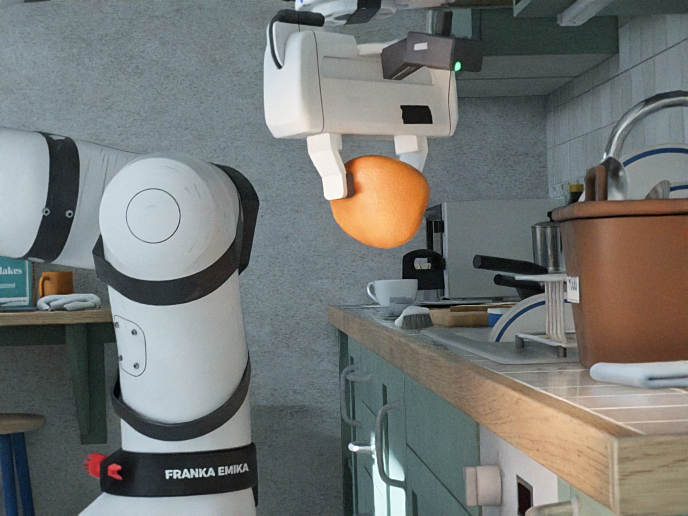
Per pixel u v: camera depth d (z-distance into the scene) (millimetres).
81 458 4401
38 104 4400
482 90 4271
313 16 1193
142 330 1342
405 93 1253
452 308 2814
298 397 4435
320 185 4442
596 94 3814
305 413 4436
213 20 4428
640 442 946
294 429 4434
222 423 1356
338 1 1214
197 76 4425
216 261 1317
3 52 4396
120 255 1293
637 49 3404
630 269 1455
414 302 3681
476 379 1517
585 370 1531
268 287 4432
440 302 3649
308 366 4437
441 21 1180
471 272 3991
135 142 4414
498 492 1559
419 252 3902
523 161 4474
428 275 3918
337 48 1191
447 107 1296
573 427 1062
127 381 1369
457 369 1656
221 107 4428
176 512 1339
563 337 1704
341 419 4412
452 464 1933
